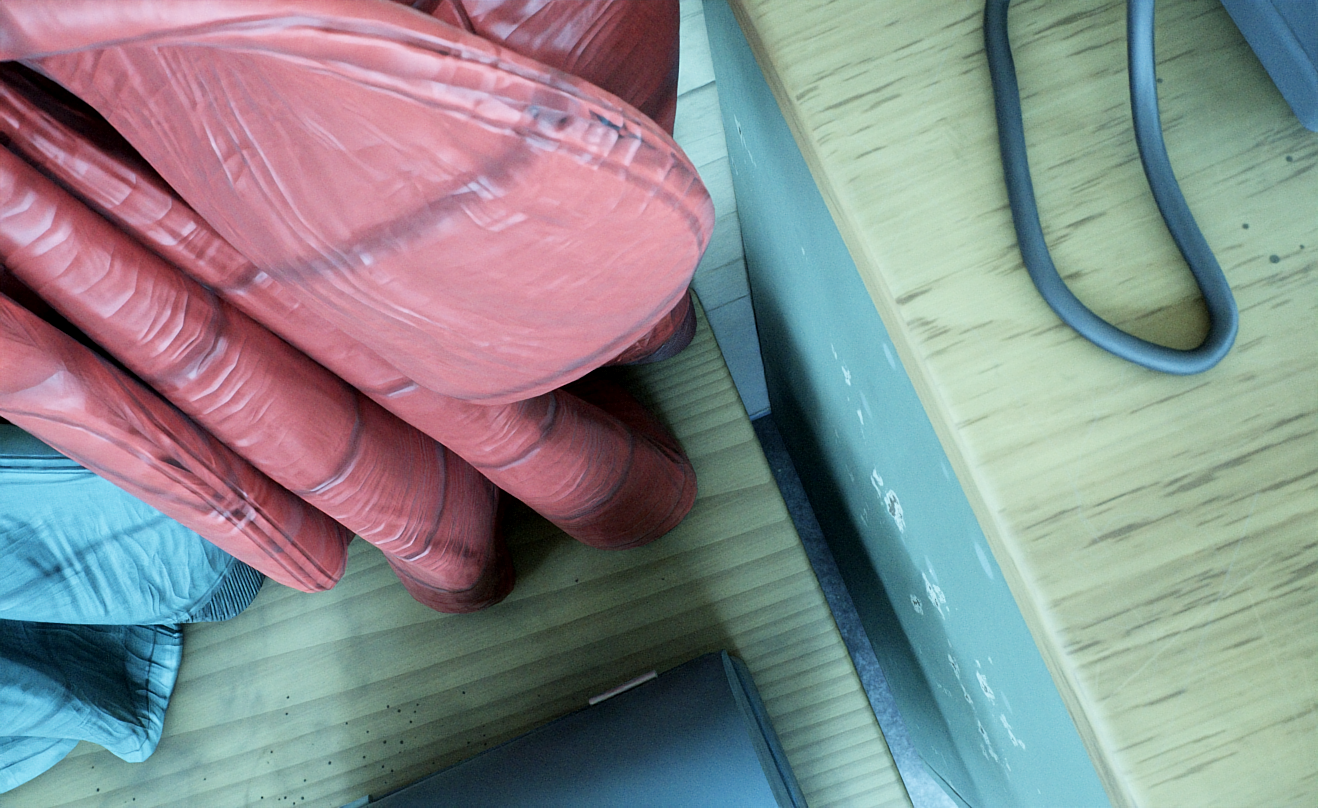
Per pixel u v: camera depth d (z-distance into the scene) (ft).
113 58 0.694
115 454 0.963
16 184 0.745
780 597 1.962
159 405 0.994
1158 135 0.687
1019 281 0.706
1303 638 0.625
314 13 0.449
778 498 2.010
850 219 0.745
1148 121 0.686
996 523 0.679
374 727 2.019
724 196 1.871
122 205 0.828
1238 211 0.695
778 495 2.012
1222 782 0.612
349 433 1.187
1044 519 0.666
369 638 2.064
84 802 2.071
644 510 1.815
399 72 0.477
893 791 1.847
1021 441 0.680
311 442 1.135
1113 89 0.730
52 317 1.060
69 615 1.752
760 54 0.815
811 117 0.762
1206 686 0.627
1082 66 0.738
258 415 1.053
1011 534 0.669
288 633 2.092
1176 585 0.644
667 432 1.952
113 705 1.934
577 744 1.440
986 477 0.680
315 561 1.337
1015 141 0.713
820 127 0.758
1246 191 0.695
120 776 2.073
